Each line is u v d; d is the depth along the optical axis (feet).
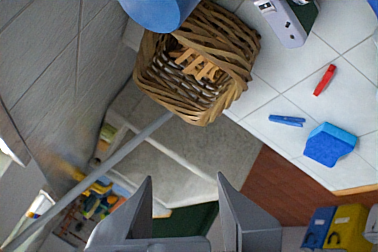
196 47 1.398
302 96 1.800
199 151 4.148
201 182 5.487
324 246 8.693
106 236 0.524
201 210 14.437
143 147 6.999
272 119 2.070
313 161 2.286
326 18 1.319
